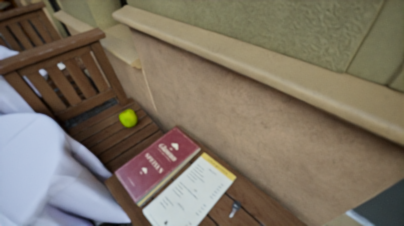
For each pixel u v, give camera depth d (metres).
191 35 0.509
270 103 0.462
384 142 0.322
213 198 0.595
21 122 0.700
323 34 0.320
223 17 0.448
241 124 0.599
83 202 0.633
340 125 0.363
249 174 0.751
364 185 0.399
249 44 0.436
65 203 0.596
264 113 0.497
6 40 1.464
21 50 1.549
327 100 0.311
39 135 0.647
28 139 0.639
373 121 0.276
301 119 0.422
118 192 0.629
